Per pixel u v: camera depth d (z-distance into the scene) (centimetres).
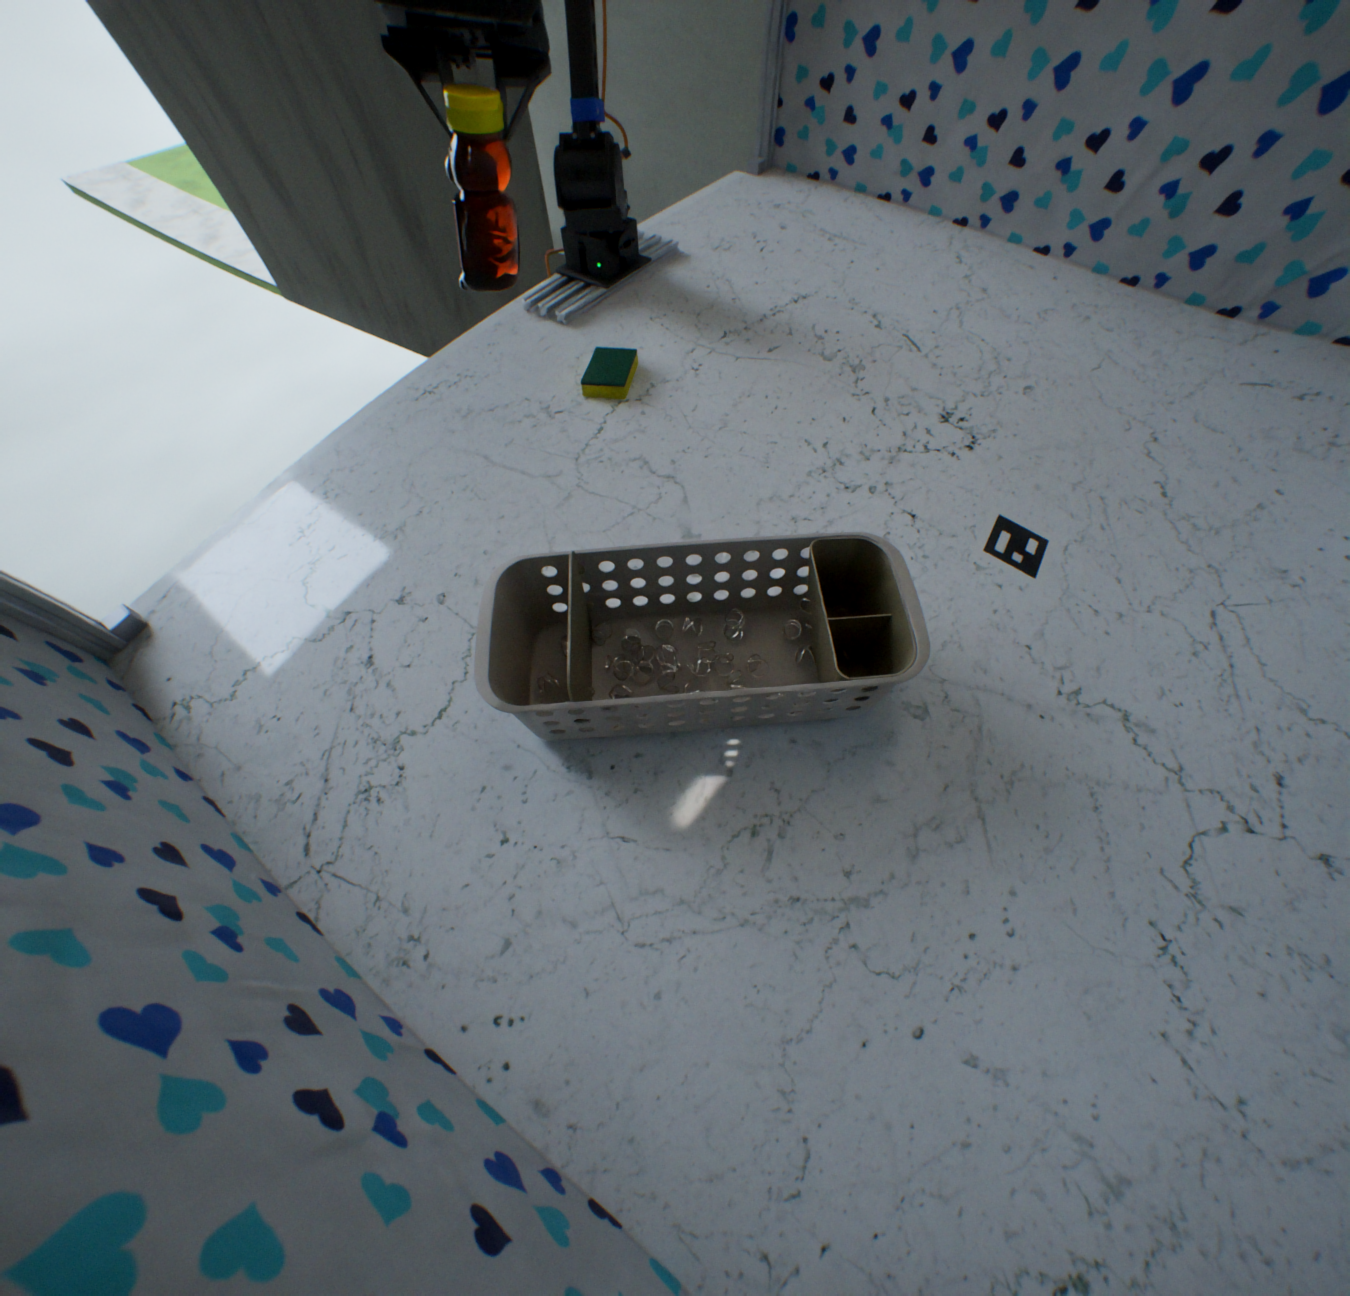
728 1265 34.6
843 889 46.4
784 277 87.6
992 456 68.2
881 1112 38.5
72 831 30.0
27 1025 19.7
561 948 44.8
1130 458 68.6
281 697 55.3
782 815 49.4
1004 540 62.1
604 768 51.6
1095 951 42.9
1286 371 77.1
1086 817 48.0
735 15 141.2
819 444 69.0
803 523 63.4
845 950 44.2
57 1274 15.3
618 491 66.0
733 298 84.5
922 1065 39.9
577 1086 40.0
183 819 41.9
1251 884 44.6
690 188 188.5
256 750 52.7
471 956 44.5
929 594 59.0
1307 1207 35.6
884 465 67.3
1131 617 57.4
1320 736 50.6
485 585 48.7
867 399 72.9
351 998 38.8
